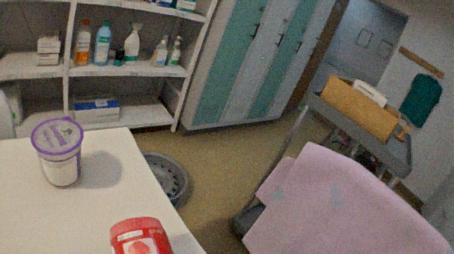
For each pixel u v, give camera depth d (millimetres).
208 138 1766
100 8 1117
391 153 516
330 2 1744
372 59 3350
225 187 1365
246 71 1619
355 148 1530
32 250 132
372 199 334
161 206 260
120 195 247
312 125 2909
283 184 464
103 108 1204
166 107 1832
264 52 1614
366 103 590
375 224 328
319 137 2640
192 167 1414
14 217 145
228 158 1637
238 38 1372
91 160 270
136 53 1186
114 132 340
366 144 573
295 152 2085
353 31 3530
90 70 971
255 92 1850
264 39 1527
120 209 230
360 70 3551
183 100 1524
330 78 669
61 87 1227
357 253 346
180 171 1190
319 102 679
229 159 1631
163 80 1799
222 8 1239
